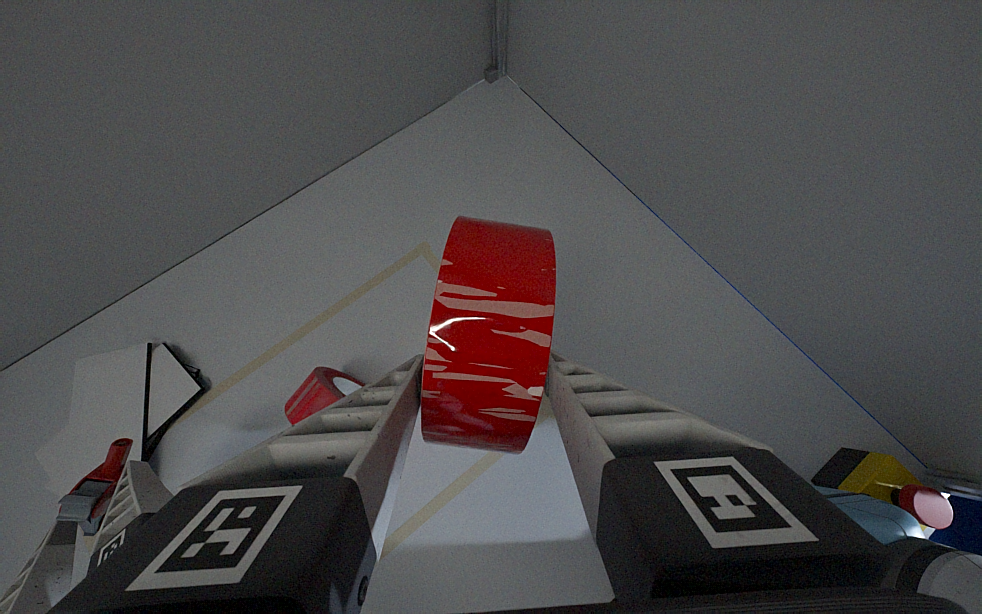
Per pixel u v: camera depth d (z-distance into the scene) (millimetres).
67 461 383
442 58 495
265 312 461
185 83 335
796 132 291
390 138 544
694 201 423
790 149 303
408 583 367
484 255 125
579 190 508
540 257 128
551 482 393
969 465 348
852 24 228
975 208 234
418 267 476
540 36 461
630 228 487
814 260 347
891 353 342
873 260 304
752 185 351
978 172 223
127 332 457
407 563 372
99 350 451
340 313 459
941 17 198
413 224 497
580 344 439
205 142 387
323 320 456
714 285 459
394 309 459
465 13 462
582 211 497
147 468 254
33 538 387
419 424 415
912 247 275
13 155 300
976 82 202
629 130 437
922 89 220
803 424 405
